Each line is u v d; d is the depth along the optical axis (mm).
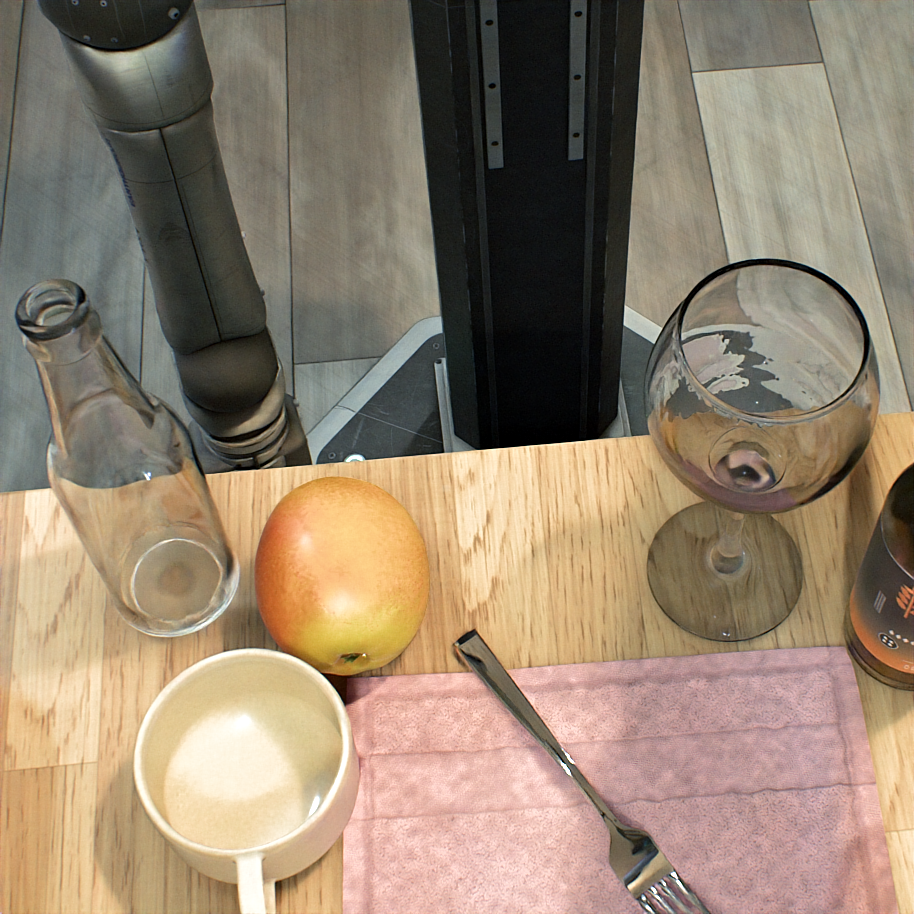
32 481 1846
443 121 1158
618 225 1294
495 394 1460
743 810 710
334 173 2083
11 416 1891
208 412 1147
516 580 771
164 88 952
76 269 2002
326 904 691
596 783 716
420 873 695
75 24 895
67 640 754
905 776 721
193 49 953
